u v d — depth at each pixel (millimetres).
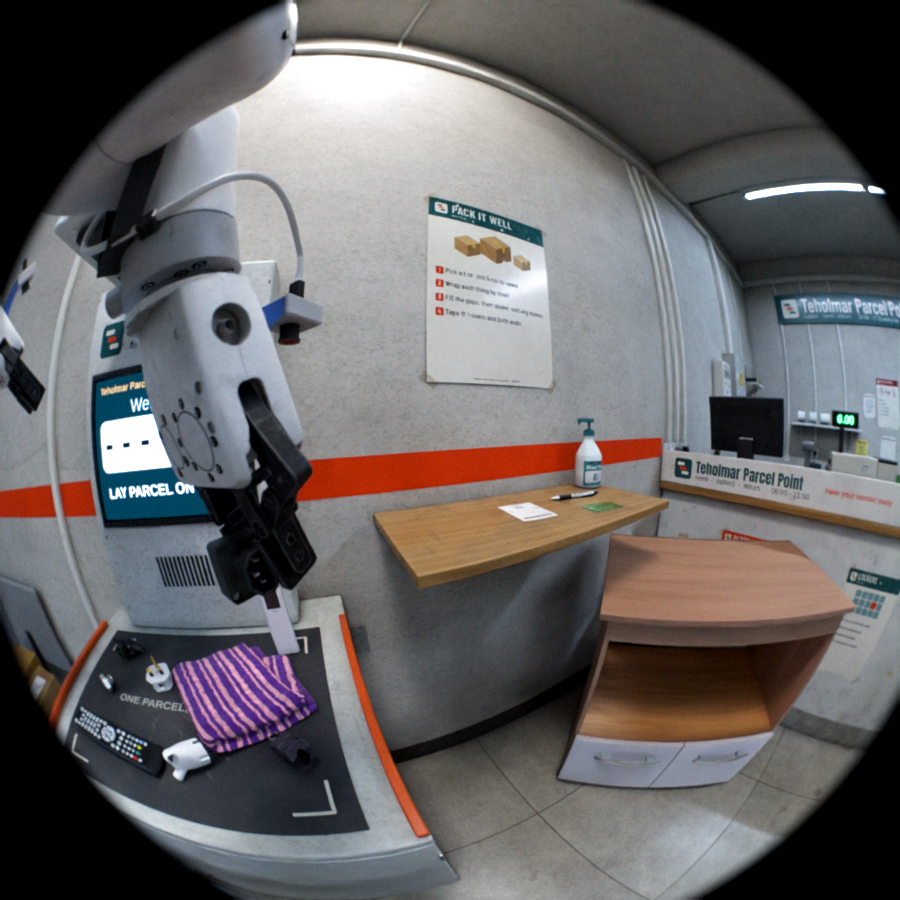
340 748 235
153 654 262
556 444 841
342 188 489
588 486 800
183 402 96
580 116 799
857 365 957
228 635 394
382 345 599
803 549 580
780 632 341
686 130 660
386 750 237
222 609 408
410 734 735
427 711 753
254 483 131
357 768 212
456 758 767
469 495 733
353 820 137
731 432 1038
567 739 813
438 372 660
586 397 882
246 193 385
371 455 616
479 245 665
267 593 144
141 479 318
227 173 75
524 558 439
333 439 577
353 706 312
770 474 707
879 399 767
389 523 562
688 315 1224
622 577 648
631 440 1015
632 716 597
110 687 124
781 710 309
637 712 607
